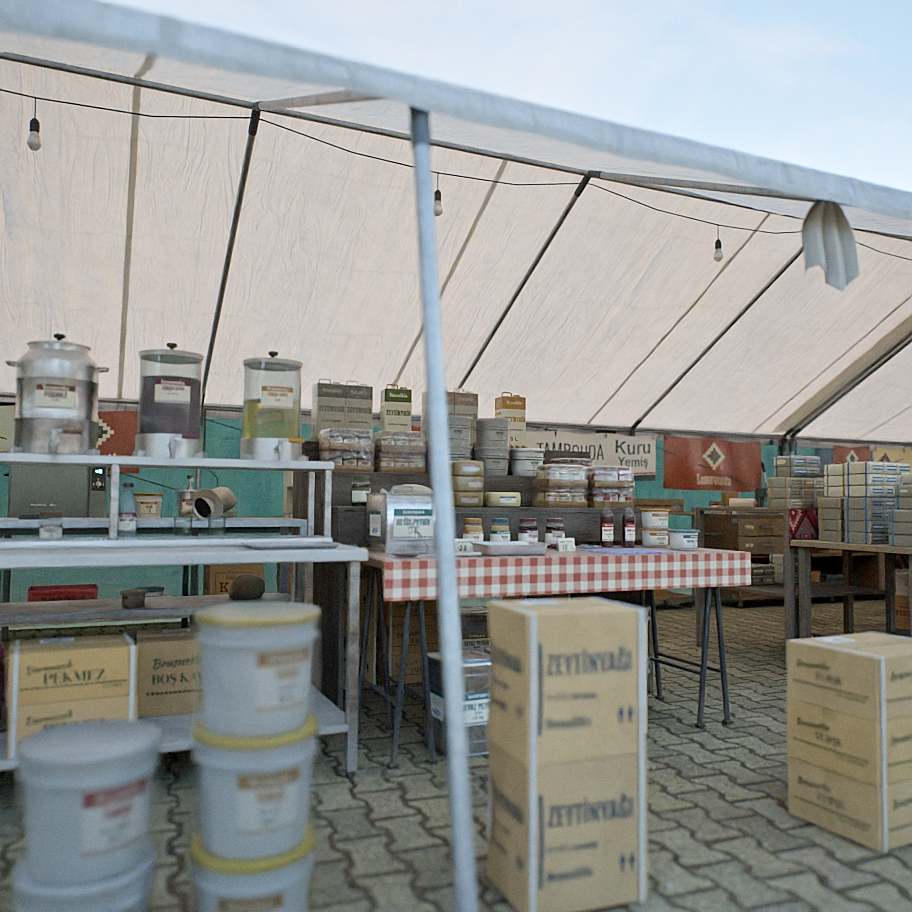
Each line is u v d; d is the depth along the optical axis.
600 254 5.551
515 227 5.210
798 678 2.456
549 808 1.851
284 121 4.245
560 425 7.407
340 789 2.642
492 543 3.266
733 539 7.232
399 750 3.058
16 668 2.386
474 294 5.698
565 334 6.193
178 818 2.391
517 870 1.881
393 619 4.133
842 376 7.735
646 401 7.441
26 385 2.817
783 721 3.519
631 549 3.521
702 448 8.048
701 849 2.212
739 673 4.489
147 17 1.673
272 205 4.692
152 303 5.162
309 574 3.396
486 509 3.664
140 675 2.825
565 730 1.873
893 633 4.807
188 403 3.029
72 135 4.046
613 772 1.910
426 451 4.231
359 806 2.507
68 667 2.454
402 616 4.156
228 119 4.173
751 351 6.957
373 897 1.933
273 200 4.664
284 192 4.626
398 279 5.384
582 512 3.870
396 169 4.624
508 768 1.938
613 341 6.404
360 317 5.605
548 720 1.860
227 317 5.423
